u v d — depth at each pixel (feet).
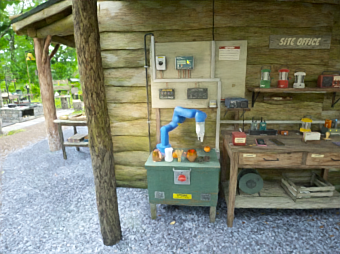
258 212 5.832
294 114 6.017
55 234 5.101
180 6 5.654
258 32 5.594
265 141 5.065
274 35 5.448
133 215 5.843
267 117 6.120
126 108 6.549
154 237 4.990
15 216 5.728
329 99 5.810
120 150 6.912
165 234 5.085
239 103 5.214
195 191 5.256
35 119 20.389
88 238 4.933
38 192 6.979
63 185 7.567
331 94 5.741
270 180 6.472
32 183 7.609
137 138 6.768
